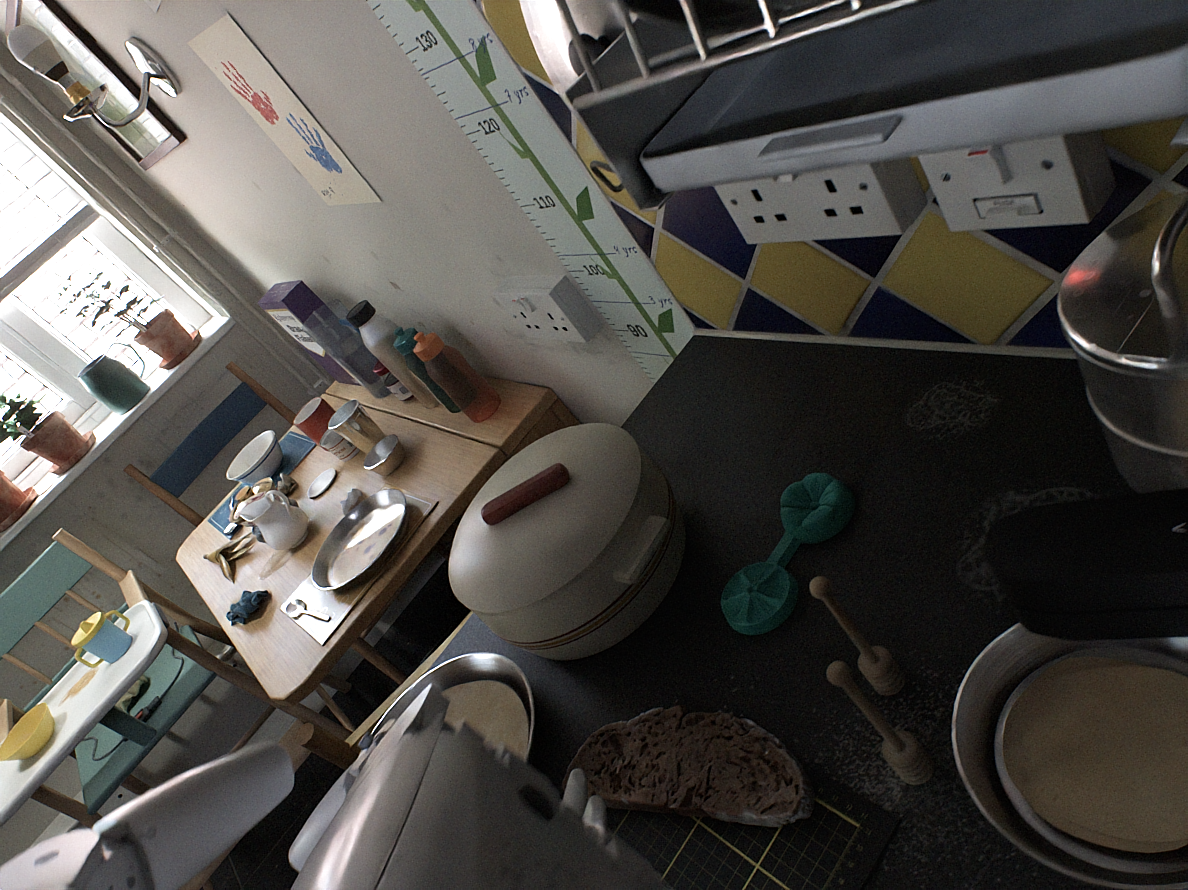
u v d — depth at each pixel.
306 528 1.551
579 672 0.677
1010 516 0.330
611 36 0.579
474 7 0.723
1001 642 0.470
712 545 0.687
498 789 0.105
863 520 0.614
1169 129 0.440
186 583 2.345
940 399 0.651
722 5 0.378
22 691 2.154
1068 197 0.468
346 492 1.596
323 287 1.845
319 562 1.412
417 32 0.825
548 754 0.637
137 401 2.159
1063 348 0.606
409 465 1.514
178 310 2.351
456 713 0.710
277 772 0.134
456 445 1.458
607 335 1.102
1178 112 0.234
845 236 0.606
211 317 2.399
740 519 0.689
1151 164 0.461
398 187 1.155
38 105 1.969
